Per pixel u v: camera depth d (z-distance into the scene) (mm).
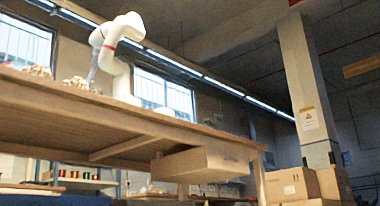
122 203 1594
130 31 1653
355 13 5568
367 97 7633
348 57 6975
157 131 1605
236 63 6851
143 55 5866
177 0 4935
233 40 5387
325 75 7699
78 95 1279
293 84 4568
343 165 4213
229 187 6567
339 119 7868
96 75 4943
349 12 5529
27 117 1449
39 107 1212
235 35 5277
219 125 7032
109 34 1614
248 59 6734
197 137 1828
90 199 1407
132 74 5169
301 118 4375
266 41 6159
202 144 1846
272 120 9019
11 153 1736
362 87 6462
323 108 4298
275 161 8483
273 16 4902
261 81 7741
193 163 1874
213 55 5779
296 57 4638
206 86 7097
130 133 1761
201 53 5687
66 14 3813
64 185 3868
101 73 5026
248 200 5620
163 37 5792
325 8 5380
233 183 6554
